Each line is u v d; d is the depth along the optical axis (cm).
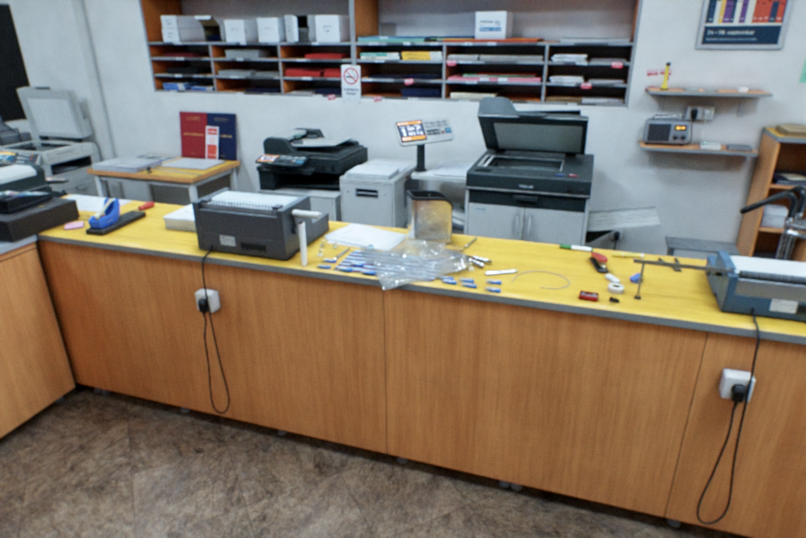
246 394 253.8
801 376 173.6
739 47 334.8
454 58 391.5
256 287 228.7
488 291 197.2
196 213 229.0
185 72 462.5
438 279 207.2
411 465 243.9
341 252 229.9
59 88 492.9
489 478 236.5
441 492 229.6
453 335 207.7
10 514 220.4
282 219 216.9
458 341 208.0
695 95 352.5
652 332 183.3
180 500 226.5
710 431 189.9
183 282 240.3
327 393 238.1
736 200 367.4
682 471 198.9
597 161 385.6
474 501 225.1
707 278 204.4
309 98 435.2
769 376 176.7
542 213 329.5
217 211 225.6
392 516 218.4
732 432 187.5
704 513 202.4
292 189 398.8
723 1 329.5
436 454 231.8
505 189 329.0
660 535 209.5
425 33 436.3
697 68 346.7
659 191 380.3
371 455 249.7
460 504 223.7
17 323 253.5
